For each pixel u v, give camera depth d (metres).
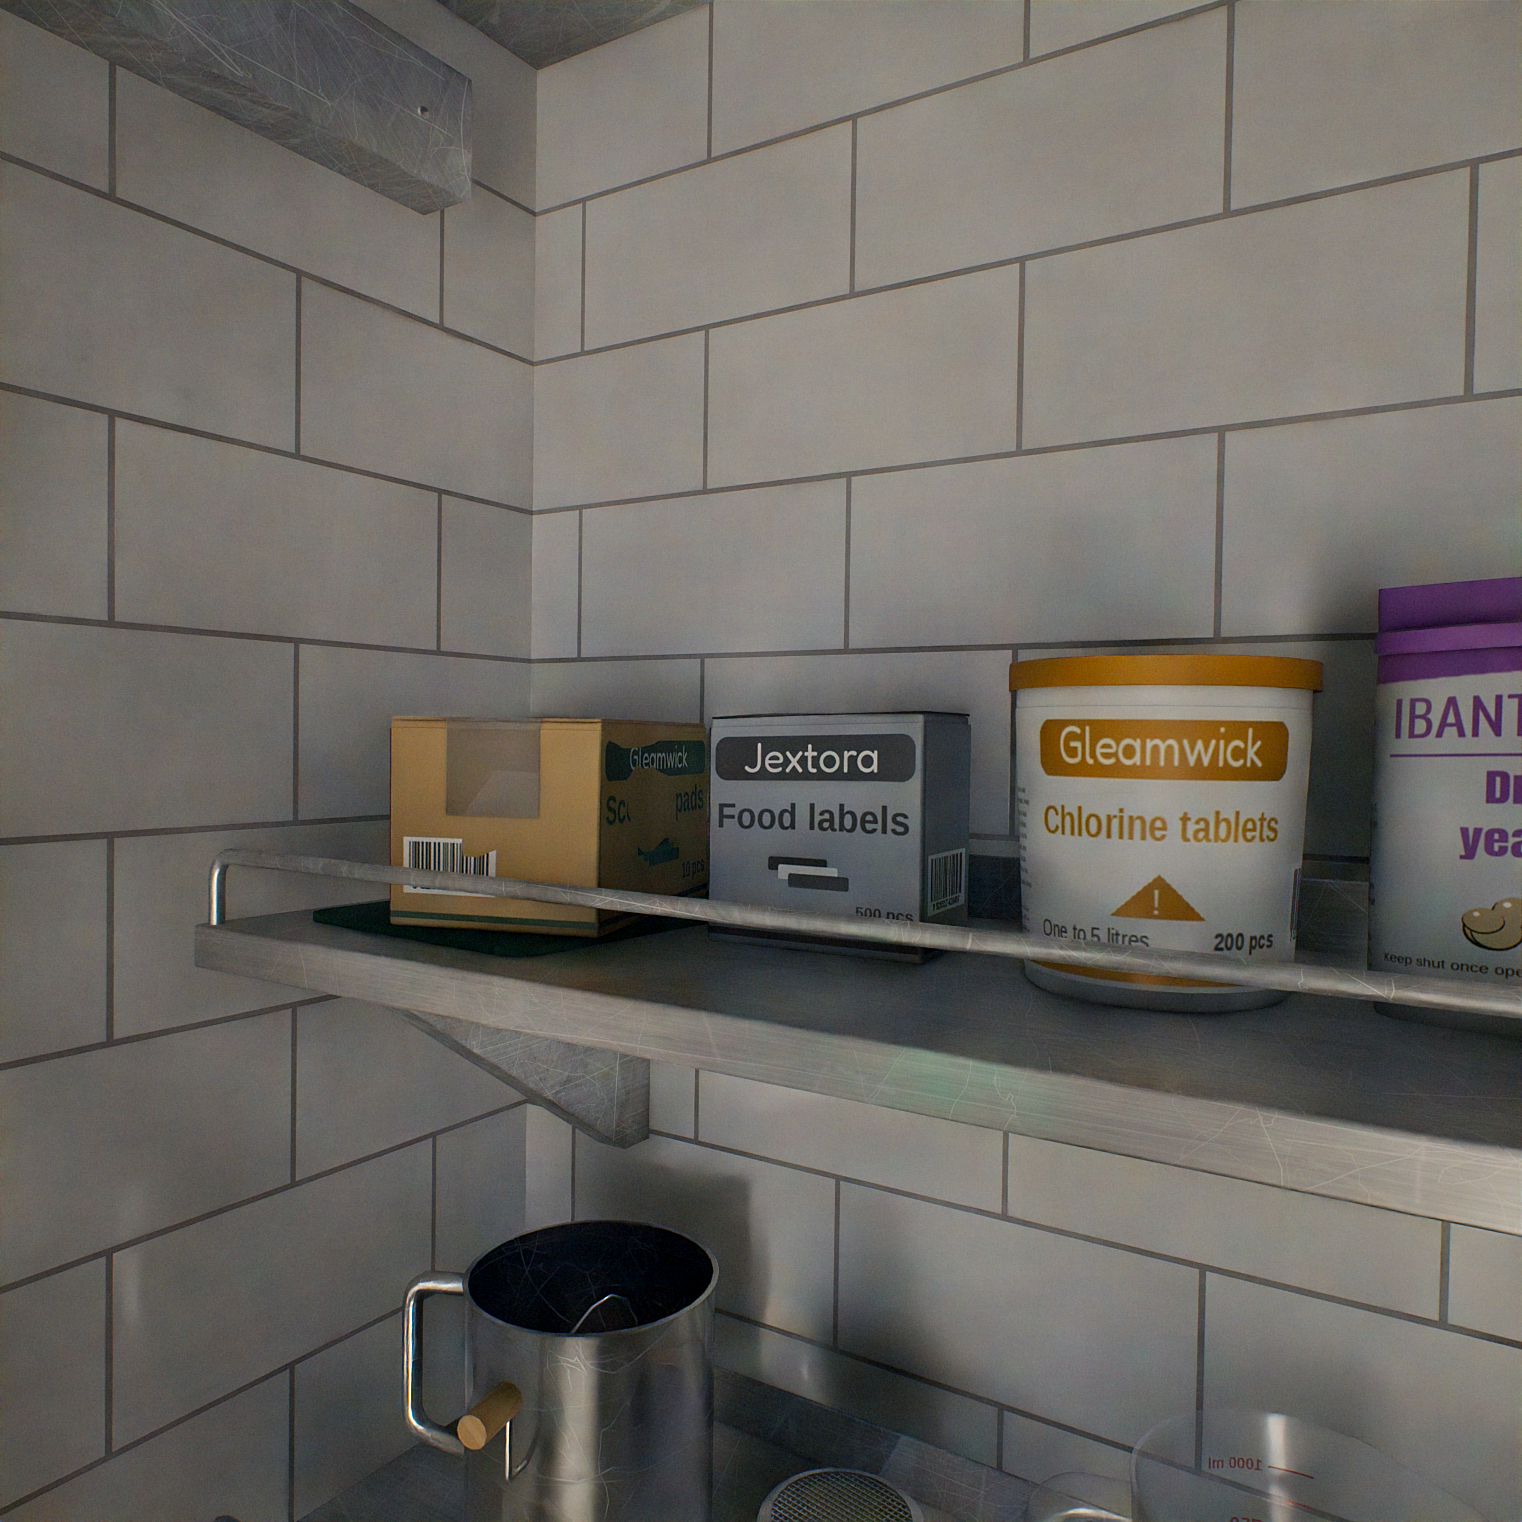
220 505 0.627
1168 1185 0.595
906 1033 0.391
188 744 0.615
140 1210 0.599
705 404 0.745
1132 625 0.602
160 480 0.599
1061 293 0.620
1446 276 0.525
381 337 0.713
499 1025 0.473
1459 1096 0.330
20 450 0.542
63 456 0.559
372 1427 0.727
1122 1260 0.608
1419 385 0.531
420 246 0.737
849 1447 0.693
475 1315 0.586
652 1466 0.573
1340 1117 0.309
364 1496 0.667
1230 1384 0.580
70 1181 0.569
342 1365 0.707
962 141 0.649
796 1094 0.714
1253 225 0.569
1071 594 0.619
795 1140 0.714
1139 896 0.426
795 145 0.707
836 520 0.695
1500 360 0.515
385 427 0.717
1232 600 0.576
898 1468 0.675
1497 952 0.396
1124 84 0.601
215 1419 0.637
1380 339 0.540
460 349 0.766
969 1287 0.654
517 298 0.809
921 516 0.665
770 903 0.542
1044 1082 0.350
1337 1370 0.554
